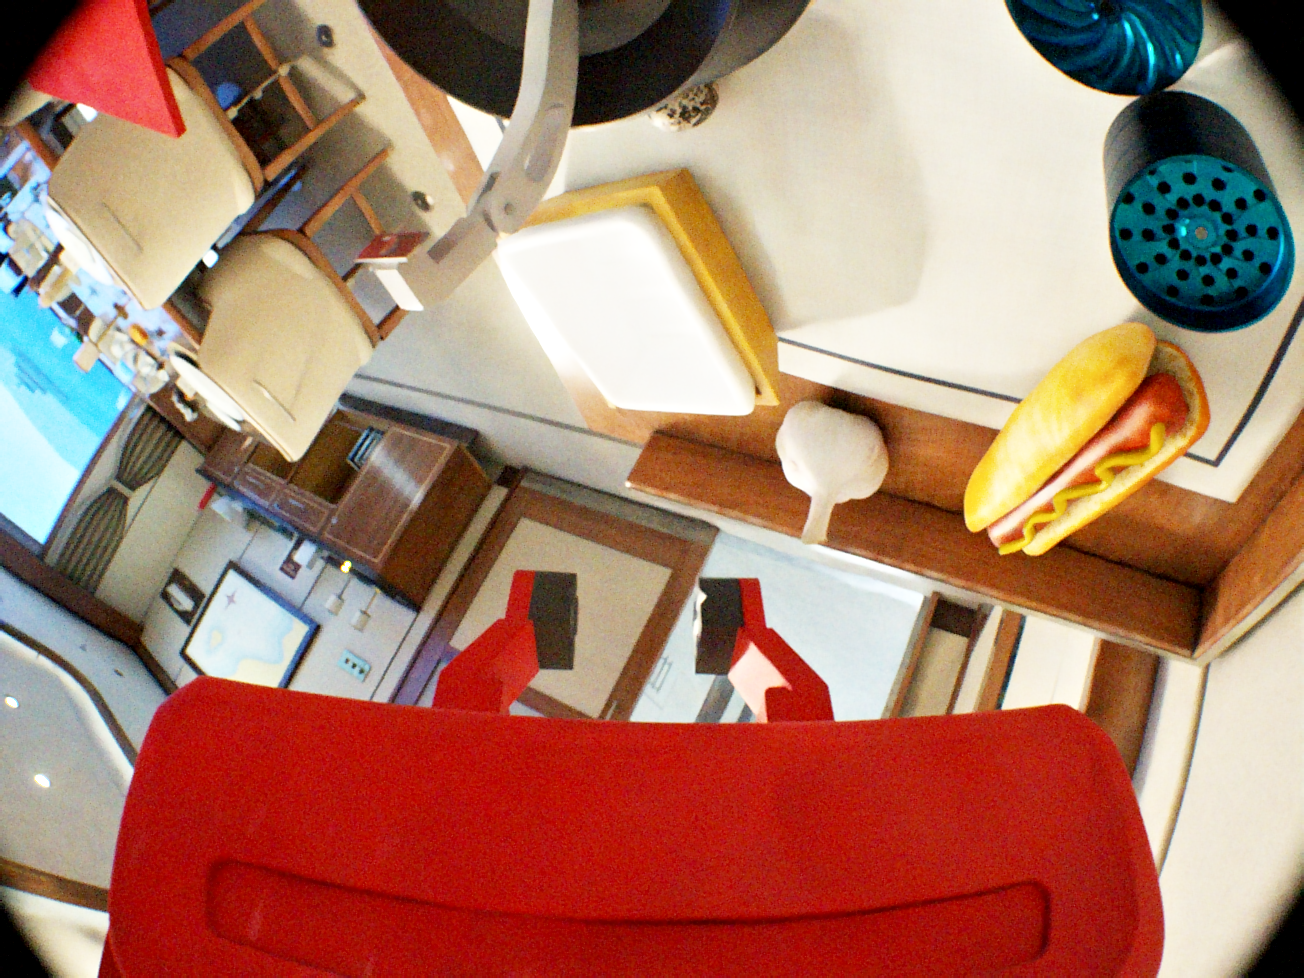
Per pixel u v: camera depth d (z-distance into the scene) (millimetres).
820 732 117
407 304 139
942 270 244
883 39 170
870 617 2951
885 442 362
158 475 3658
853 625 3128
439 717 116
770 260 287
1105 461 214
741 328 283
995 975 77
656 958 86
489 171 148
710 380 322
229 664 3261
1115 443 209
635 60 151
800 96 206
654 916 90
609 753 112
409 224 1936
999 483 276
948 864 95
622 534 2964
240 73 1508
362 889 89
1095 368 198
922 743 114
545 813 103
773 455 430
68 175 853
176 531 3876
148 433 3465
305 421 1637
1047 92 155
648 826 102
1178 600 309
